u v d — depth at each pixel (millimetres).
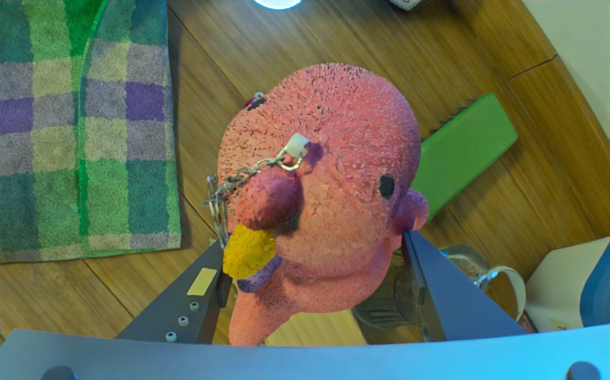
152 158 325
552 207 464
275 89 120
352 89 112
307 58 384
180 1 352
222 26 362
